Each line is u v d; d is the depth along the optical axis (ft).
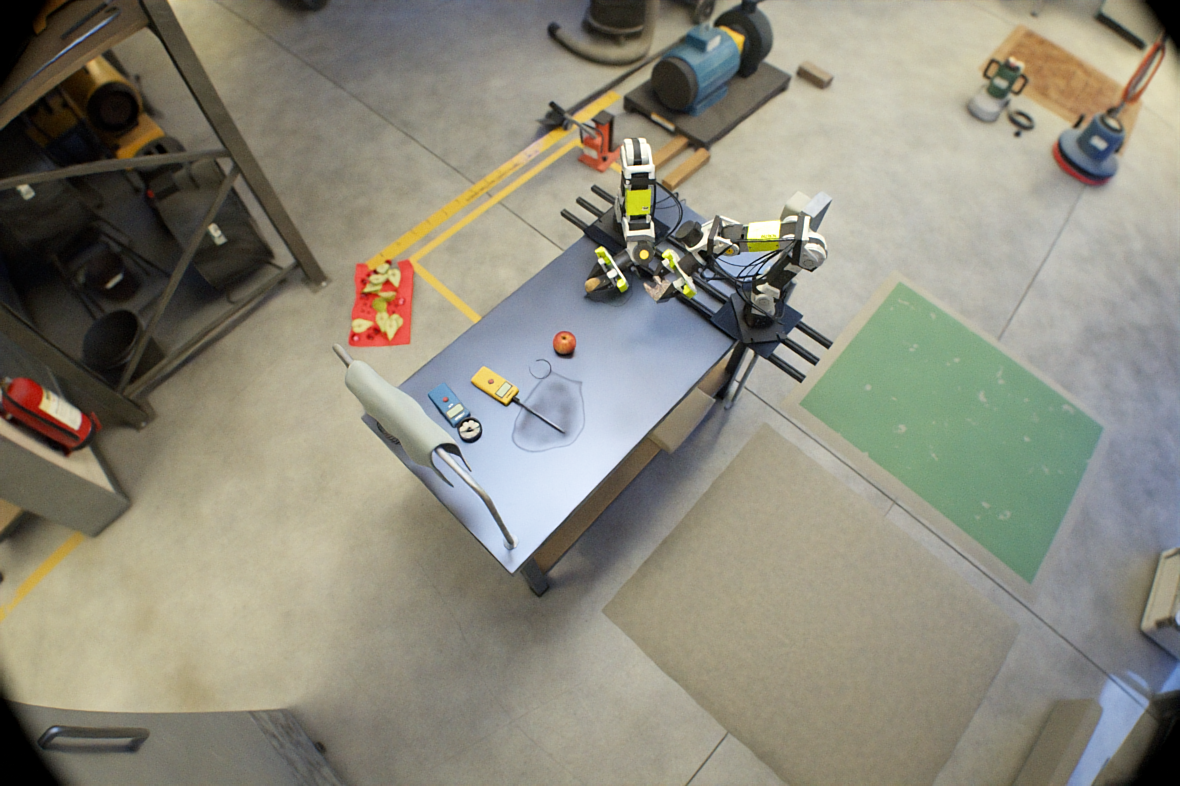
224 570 7.103
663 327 5.740
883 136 10.975
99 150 10.839
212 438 7.939
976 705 6.421
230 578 7.059
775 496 7.603
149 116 10.787
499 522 4.090
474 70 11.745
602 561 7.246
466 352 5.587
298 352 8.597
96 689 6.332
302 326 8.811
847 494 7.637
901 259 9.535
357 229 9.715
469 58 11.945
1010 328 8.933
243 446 7.892
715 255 4.951
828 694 6.499
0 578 6.831
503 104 11.225
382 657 6.691
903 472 7.761
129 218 9.908
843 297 9.151
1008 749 6.178
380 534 7.368
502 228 9.737
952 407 8.220
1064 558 7.233
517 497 4.934
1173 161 11.201
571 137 10.786
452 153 10.572
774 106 11.301
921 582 7.084
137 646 6.615
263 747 5.225
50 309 8.975
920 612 6.916
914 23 13.011
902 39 12.642
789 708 6.436
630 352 5.604
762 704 6.458
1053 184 10.542
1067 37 13.284
